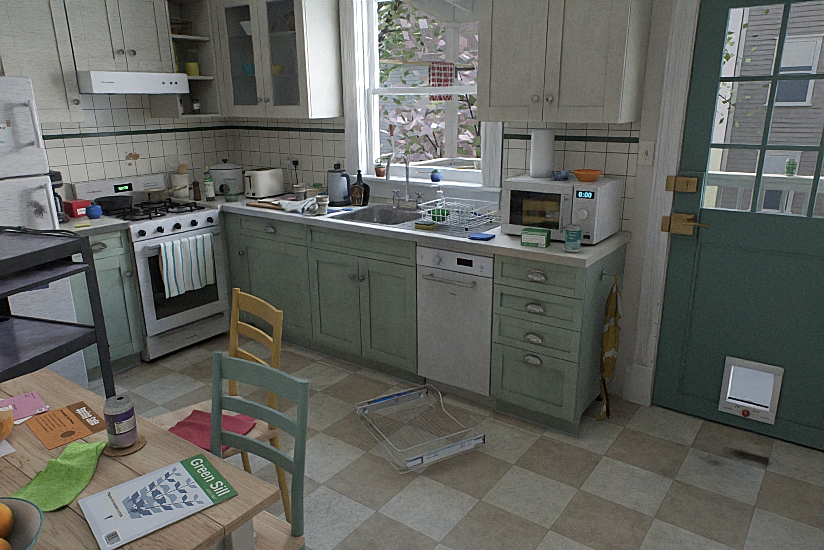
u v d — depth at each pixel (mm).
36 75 3240
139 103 4026
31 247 2267
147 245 3561
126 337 3602
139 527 1228
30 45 3196
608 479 2593
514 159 3309
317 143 4146
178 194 4222
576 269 2629
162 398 3338
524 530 2297
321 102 3765
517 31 2812
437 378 3250
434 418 3091
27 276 2220
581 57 2670
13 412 1685
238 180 4305
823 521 2339
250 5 3768
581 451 2795
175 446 1517
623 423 3027
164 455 1480
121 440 1483
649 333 3089
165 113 4006
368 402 3060
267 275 3906
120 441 1483
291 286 3793
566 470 2657
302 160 4271
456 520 2354
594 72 2653
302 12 3535
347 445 2864
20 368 2177
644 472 2639
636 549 2199
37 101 3263
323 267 3579
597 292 2791
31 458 1479
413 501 2466
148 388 3455
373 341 3483
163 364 3761
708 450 2796
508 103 2923
